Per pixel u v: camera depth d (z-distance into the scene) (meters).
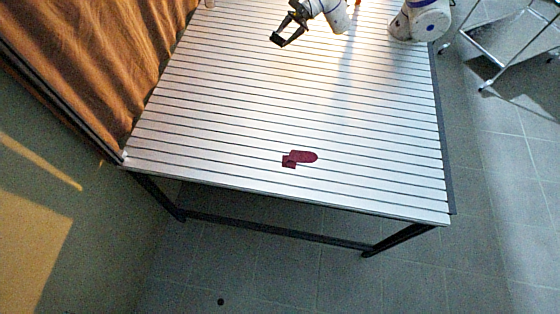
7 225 0.740
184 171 1.039
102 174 1.084
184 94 1.220
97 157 1.040
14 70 0.620
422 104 1.227
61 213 0.915
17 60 0.600
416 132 1.152
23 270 0.811
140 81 1.151
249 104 1.202
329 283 1.647
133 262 1.448
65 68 0.787
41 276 0.879
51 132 0.824
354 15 1.522
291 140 1.118
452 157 2.091
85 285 1.098
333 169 1.059
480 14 2.961
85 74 0.843
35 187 0.803
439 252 1.750
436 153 1.105
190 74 1.279
